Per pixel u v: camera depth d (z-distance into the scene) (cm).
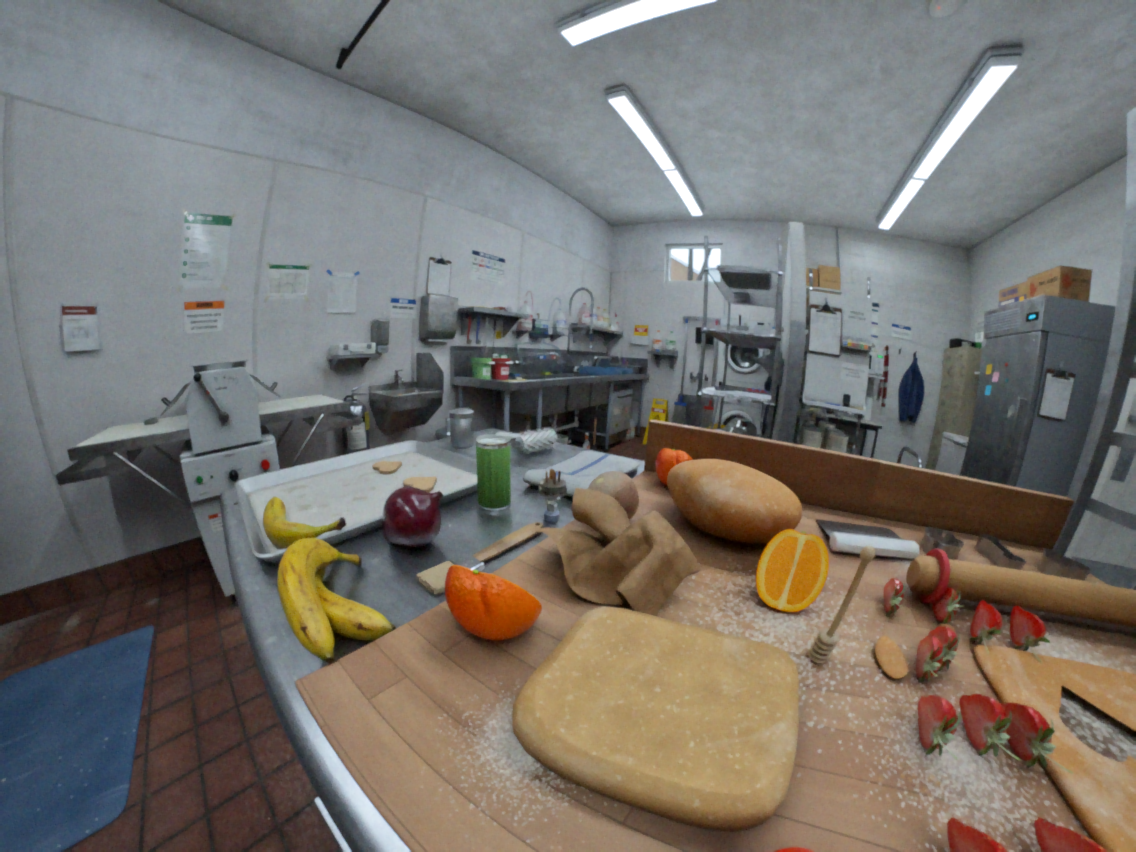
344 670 17.2
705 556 37.0
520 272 324.8
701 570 34.2
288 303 152.0
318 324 173.4
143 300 76.0
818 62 90.9
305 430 178.3
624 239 460.2
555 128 218.2
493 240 285.2
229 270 113.2
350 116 136.5
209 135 74.7
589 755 12.1
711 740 12.3
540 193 321.4
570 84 158.6
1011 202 106.9
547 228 344.6
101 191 46.2
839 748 11.2
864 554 17.0
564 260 382.3
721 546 39.0
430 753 12.9
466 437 84.6
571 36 106.0
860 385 166.4
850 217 259.7
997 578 16.0
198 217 87.7
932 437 268.2
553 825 9.5
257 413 105.1
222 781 34.0
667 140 221.9
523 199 303.0
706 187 298.3
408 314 231.3
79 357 55.1
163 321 87.6
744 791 8.9
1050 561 17.4
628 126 208.6
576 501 35.7
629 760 11.7
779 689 14.8
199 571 106.9
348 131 141.0
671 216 399.0
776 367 159.5
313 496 47.7
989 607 14.0
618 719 14.4
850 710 13.6
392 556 36.8
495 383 250.1
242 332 130.3
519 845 8.3
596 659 19.1
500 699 18.0
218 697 55.2
